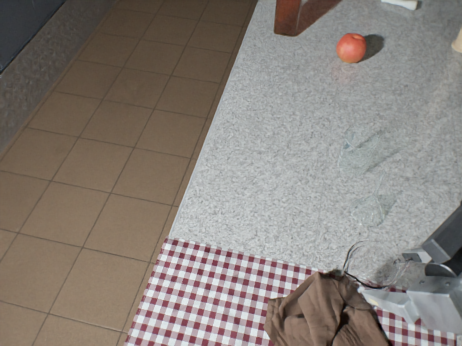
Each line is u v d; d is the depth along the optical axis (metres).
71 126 2.425
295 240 0.951
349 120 1.184
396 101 1.231
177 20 3.078
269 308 0.850
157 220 2.044
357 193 1.031
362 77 1.296
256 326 0.833
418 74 1.305
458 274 0.577
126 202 2.107
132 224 2.030
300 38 1.417
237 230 0.966
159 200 2.115
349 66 1.328
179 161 2.271
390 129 1.163
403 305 0.616
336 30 1.445
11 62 2.251
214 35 2.969
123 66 2.756
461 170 1.076
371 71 1.313
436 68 1.323
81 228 2.016
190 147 2.332
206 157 1.100
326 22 1.474
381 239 0.954
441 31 1.445
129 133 2.394
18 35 2.259
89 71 2.723
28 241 1.973
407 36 1.426
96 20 3.002
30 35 2.354
